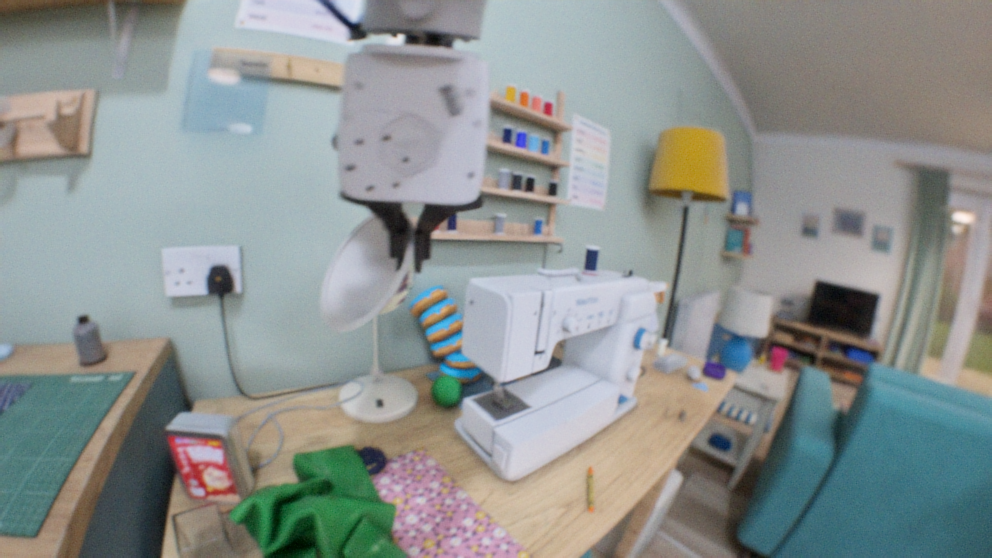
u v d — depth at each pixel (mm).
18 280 209
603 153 1057
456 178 205
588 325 495
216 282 437
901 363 1542
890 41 682
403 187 203
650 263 1440
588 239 1092
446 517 340
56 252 262
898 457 362
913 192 1445
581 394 517
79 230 289
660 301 963
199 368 466
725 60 1615
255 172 481
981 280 934
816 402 781
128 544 141
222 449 268
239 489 277
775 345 2627
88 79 239
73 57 205
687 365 841
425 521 330
